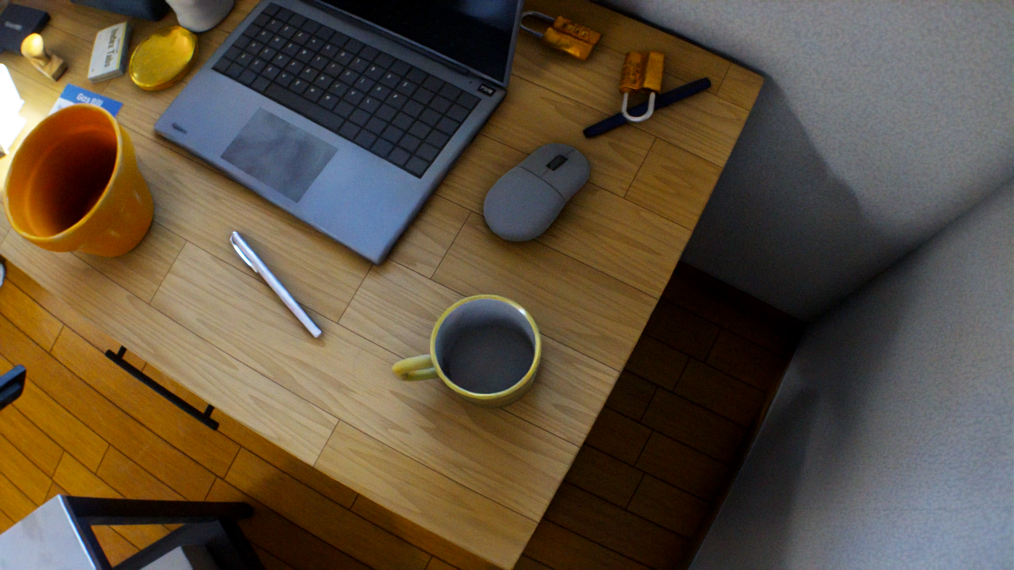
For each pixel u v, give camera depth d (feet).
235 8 2.514
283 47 2.404
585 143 2.343
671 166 2.321
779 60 2.340
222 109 2.345
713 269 4.324
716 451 4.343
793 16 2.100
